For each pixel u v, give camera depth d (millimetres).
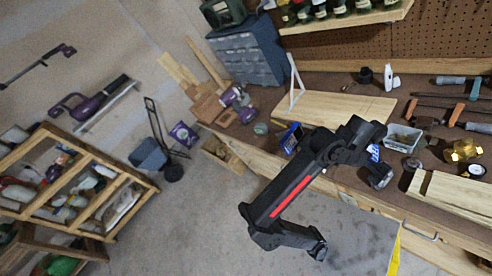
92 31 2196
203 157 2832
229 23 1221
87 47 2200
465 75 825
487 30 681
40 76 2021
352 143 448
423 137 746
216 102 1482
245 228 1867
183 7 1653
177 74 2096
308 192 909
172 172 2647
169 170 2625
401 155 741
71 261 2219
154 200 2721
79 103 2270
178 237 2149
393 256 1031
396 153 753
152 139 2638
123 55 2431
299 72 1386
